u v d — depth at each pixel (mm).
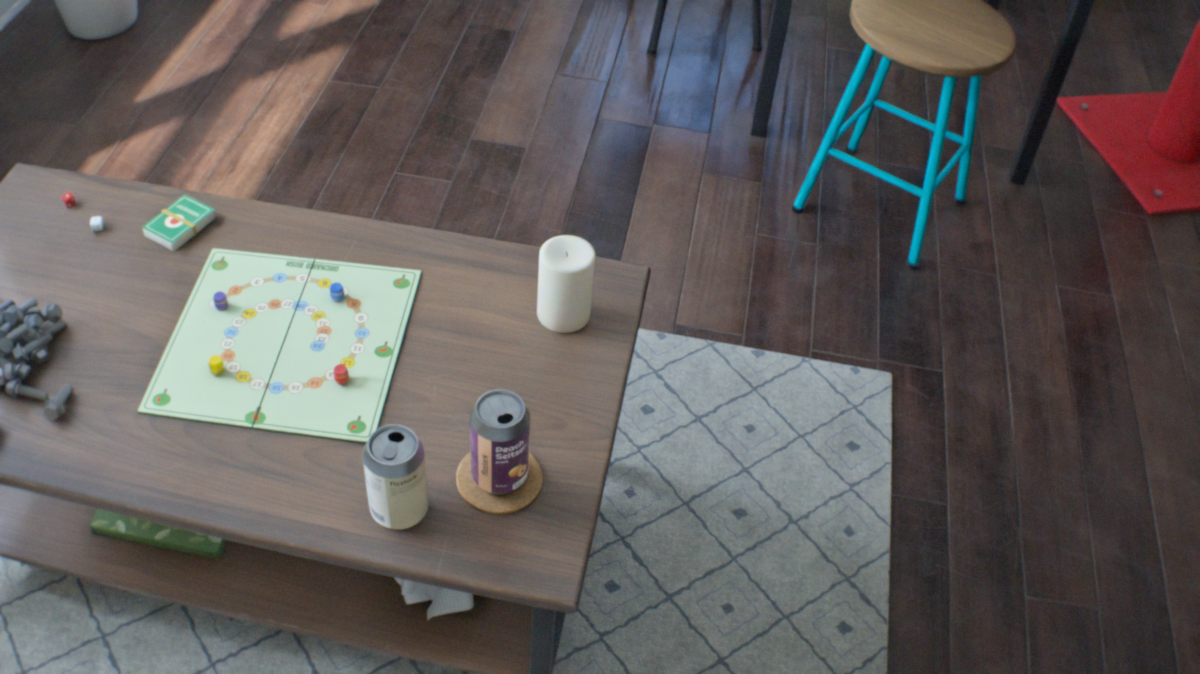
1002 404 2034
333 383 1414
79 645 1600
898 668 1657
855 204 2407
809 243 2311
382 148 2454
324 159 2419
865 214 2386
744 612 1709
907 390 2047
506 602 1534
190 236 1585
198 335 1457
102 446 1328
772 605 1720
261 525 1267
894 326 2159
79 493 1281
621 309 1534
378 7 2860
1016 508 1872
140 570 1529
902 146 2564
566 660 1640
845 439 1954
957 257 2308
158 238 1567
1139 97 2771
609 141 2510
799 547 1796
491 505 1298
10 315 1402
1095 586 1768
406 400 1406
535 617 1291
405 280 1546
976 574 1778
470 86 2630
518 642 1492
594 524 1298
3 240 1569
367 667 1613
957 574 1777
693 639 1674
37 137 2436
